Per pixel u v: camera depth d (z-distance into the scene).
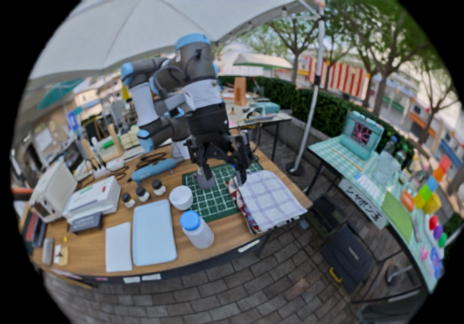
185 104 0.170
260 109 0.958
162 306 0.442
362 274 0.498
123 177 0.450
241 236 0.301
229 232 0.310
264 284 0.647
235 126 0.795
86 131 1.631
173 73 0.173
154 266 0.217
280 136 2.022
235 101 1.198
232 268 0.746
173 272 0.597
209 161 0.530
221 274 0.708
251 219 0.300
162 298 0.495
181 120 0.457
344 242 0.772
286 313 0.453
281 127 1.929
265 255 0.818
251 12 0.910
